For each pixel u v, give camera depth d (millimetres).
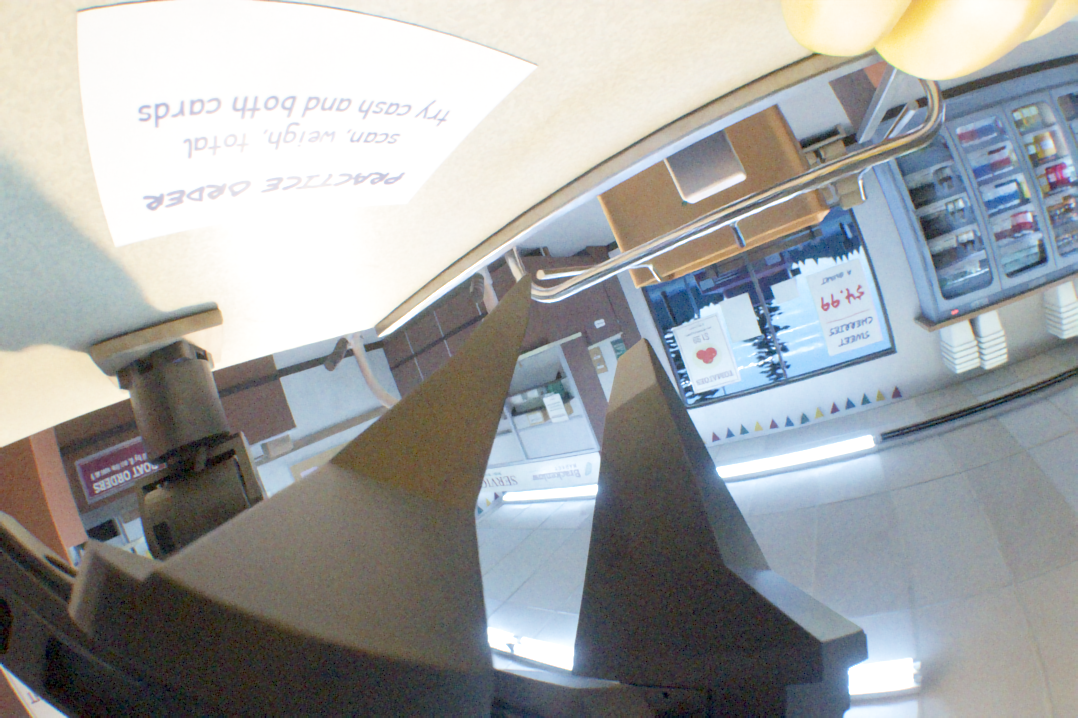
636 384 91
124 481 1382
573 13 94
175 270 124
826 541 2136
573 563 3377
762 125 417
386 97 104
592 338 4025
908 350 3100
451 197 201
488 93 124
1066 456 1055
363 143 122
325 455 4094
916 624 1130
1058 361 1716
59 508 556
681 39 119
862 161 164
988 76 1442
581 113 161
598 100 154
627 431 89
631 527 79
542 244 3722
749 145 436
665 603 65
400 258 258
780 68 153
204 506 148
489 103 131
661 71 141
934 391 2967
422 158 151
